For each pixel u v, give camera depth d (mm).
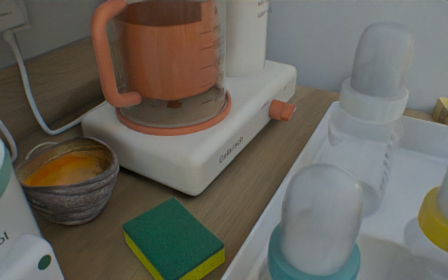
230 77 504
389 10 558
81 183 326
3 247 218
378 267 317
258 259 320
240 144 431
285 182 340
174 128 378
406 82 598
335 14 598
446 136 429
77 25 533
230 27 465
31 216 259
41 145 455
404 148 460
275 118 482
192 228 327
